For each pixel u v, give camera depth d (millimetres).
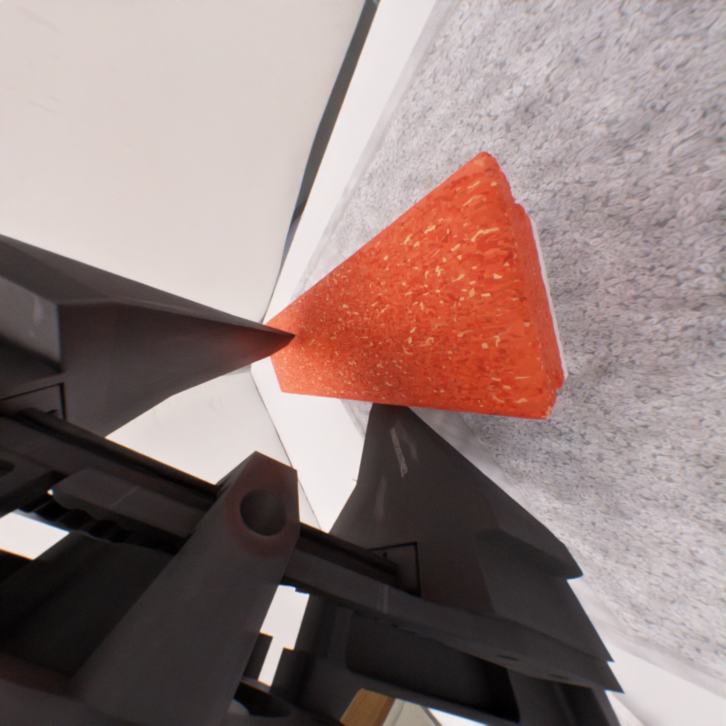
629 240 52
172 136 104
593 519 71
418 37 73
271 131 116
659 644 67
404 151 86
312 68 99
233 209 144
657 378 54
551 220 61
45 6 69
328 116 220
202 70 90
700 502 54
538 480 81
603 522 69
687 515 56
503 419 84
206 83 94
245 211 148
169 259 155
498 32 59
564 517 77
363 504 64
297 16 85
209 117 103
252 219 155
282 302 219
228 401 374
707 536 55
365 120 99
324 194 132
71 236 122
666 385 53
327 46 94
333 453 222
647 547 63
